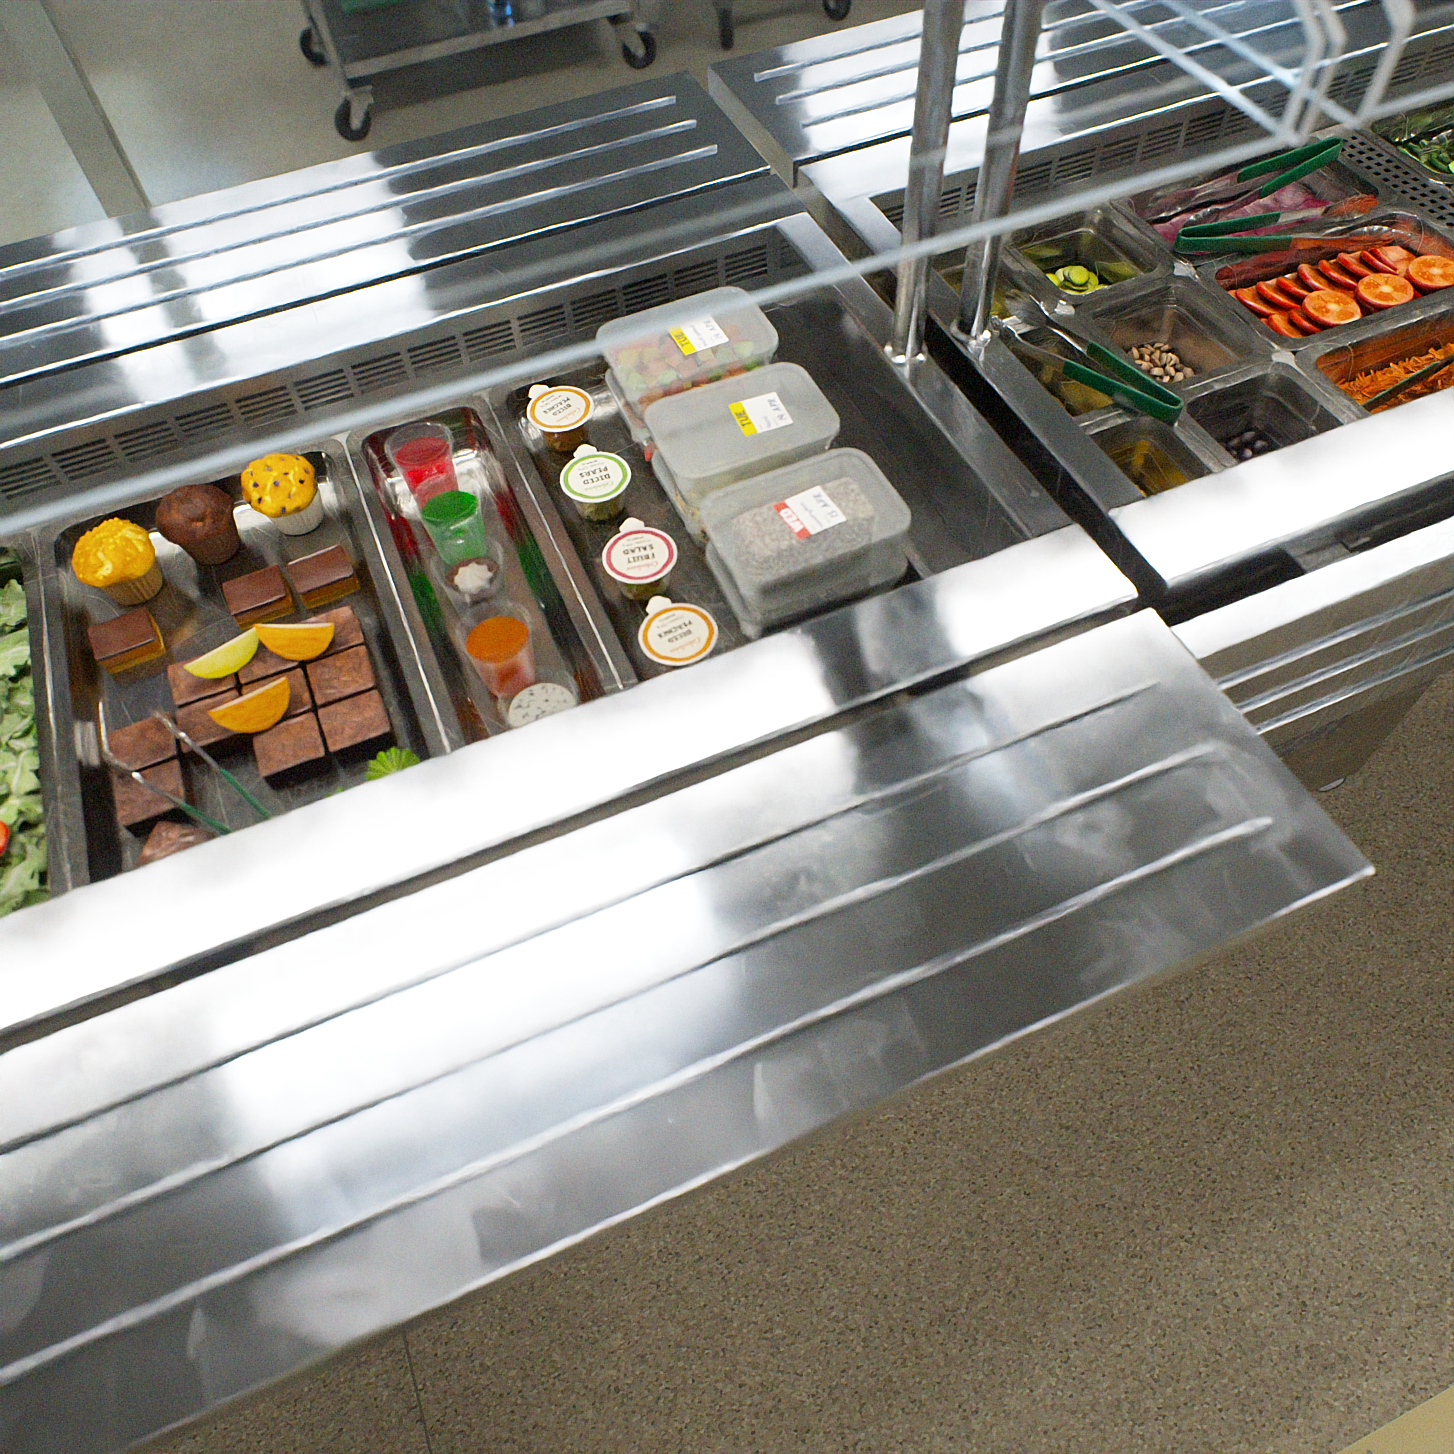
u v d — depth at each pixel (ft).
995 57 4.668
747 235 4.055
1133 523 3.140
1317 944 5.348
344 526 3.886
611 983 2.441
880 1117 4.984
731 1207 4.800
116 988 2.493
